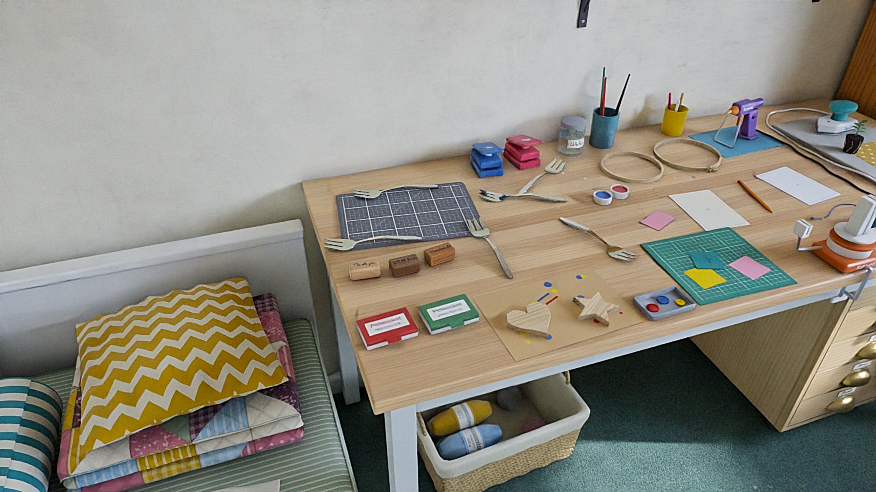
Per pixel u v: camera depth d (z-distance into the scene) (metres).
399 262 1.147
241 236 1.360
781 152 1.573
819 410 1.694
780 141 1.613
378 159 1.486
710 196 1.392
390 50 1.345
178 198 1.373
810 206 1.361
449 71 1.419
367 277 1.143
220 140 1.331
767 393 1.708
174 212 1.388
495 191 1.413
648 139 1.633
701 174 1.479
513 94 1.510
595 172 1.486
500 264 1.174
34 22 1.099
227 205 1.422
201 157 1.338
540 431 1.516
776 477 1.639
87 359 1.135
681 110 1.652
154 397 1.059
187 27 1.186
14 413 1.079
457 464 1.443
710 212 1.337
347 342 1.693
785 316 1.595
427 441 1.492
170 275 1.349
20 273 1.252
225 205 1.420
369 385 0.940
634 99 1.643
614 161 1.532
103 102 1.211
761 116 1.755
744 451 1.705
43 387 1.162
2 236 1.291
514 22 1.405
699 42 1.609
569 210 1.347
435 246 1.188
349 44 1.308
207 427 1.104
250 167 1.389
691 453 1.699
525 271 1.170
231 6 1.191
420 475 1.643
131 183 1.319
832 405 1.690
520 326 1.028
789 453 1.700
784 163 1.525
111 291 1.323
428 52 1.377
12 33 1.097
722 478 1.636
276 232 1.373
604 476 1.641
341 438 1.227
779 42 1.700
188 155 1.326
